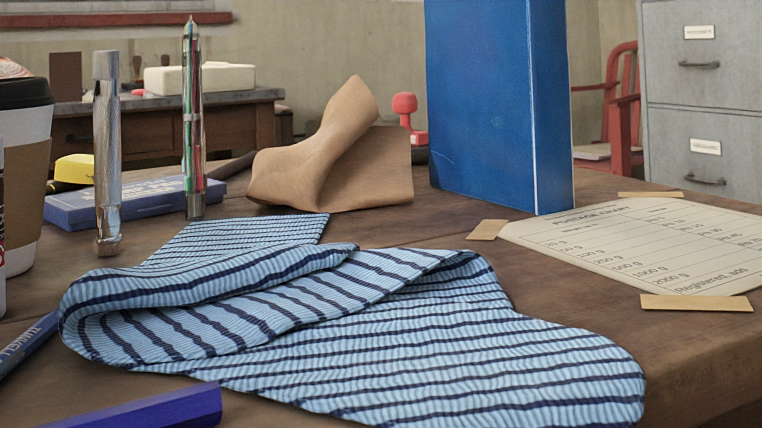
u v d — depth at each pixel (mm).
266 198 525
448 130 578
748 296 331
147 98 1771
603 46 3258
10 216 394
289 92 2546
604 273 367
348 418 234
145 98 1774
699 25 1977
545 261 393
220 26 2439
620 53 3009
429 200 550
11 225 395
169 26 2358
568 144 506
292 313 303
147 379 272
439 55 588
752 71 1833
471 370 261
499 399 240
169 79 1809
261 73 2501
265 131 1934
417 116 2792
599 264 381
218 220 501
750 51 1838
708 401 274
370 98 565
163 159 2327
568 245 417
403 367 266
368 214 514
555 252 405
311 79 2589
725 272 361
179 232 484
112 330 306
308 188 516
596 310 321
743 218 460
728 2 1894
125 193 544
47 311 347
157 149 1803
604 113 2992
